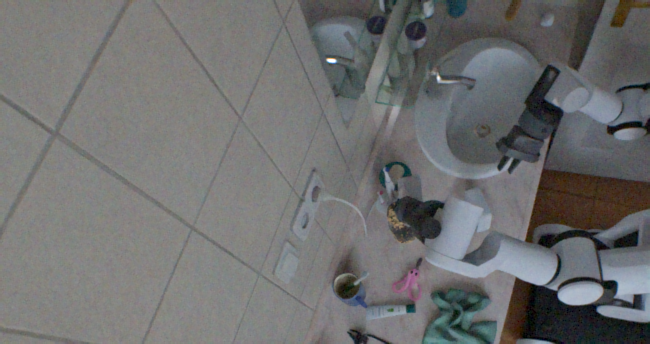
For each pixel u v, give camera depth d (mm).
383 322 1322
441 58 1359
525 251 796
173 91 573
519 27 1554
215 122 667
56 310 490
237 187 764
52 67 421
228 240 779
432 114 1471
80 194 483
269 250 932
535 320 1862
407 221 812
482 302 1265
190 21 569
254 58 717
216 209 724
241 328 900
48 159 440
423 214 763
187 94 597
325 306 1301
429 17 1346
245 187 788
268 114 798
